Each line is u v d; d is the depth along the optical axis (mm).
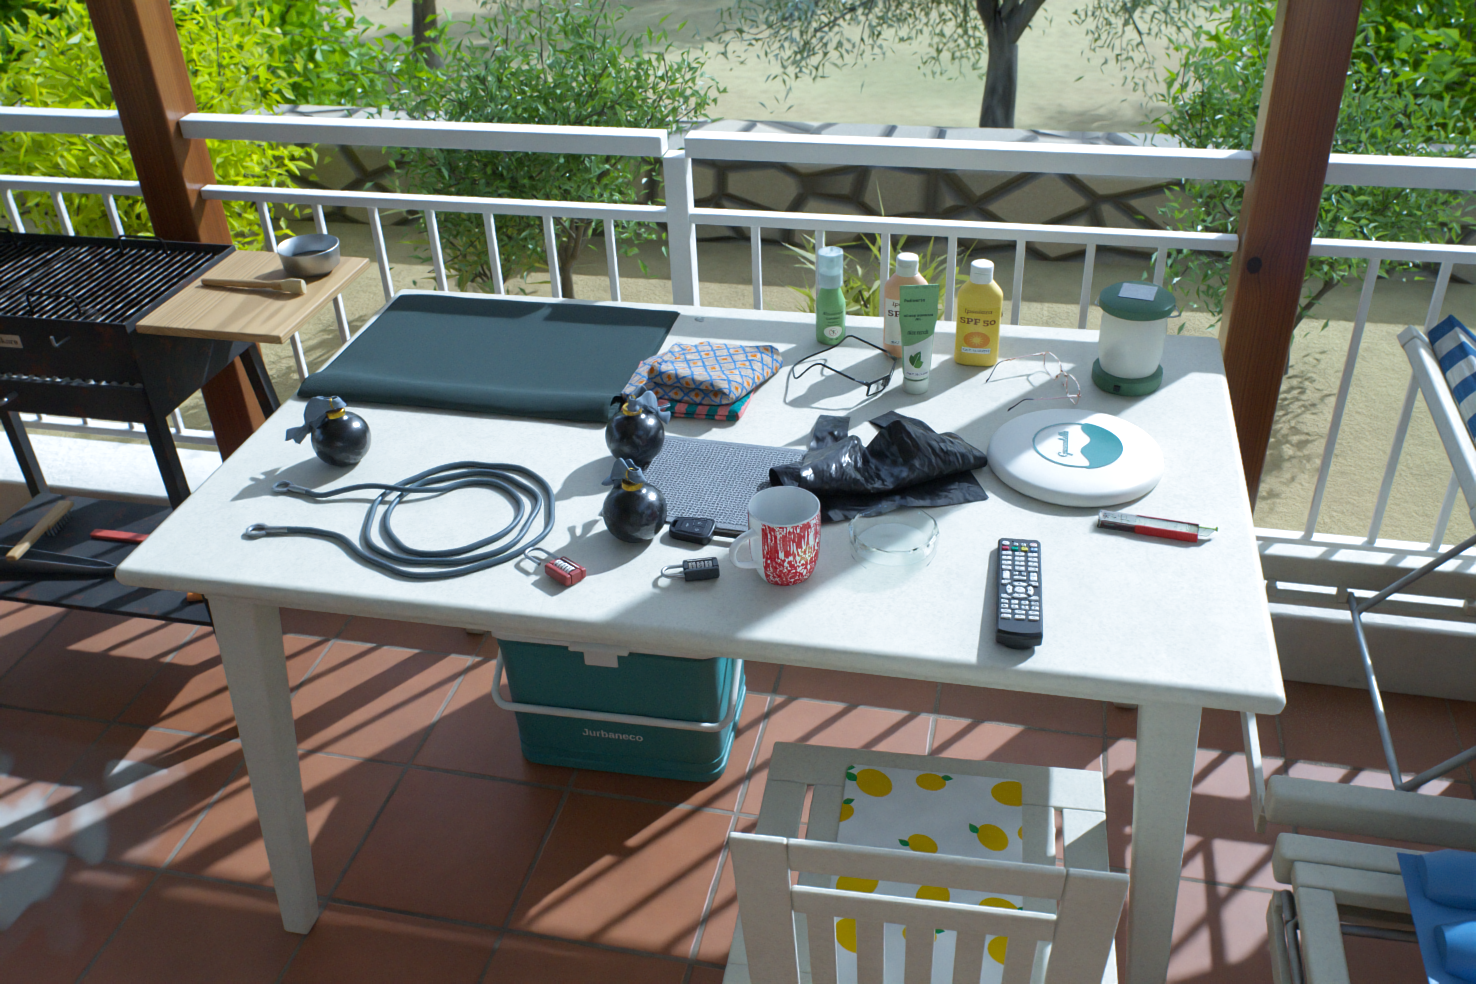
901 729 2364
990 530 1624
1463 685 2349
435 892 2094
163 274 2224
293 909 2004
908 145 2126
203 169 2489
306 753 2369
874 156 2144
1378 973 1904
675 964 1963
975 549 1592
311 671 2559
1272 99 1934
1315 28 1869
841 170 4085
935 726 2367
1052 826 1587
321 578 1592
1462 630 2303
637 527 1591
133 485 2875
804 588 1540
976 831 1582
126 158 3479
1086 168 2078
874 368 1990
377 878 2122
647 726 2217
